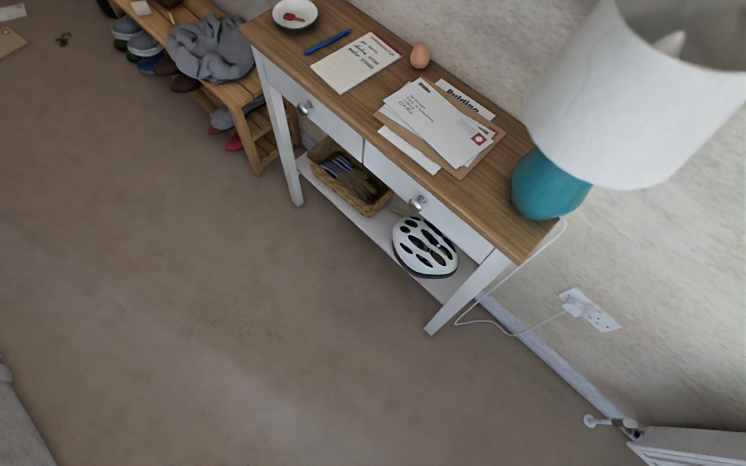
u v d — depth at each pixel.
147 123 1.829
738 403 0.888
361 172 1.408
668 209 0.702
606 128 0.429
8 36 2.020
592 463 1.291
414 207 0.806
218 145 1.789
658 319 0.895
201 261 1.543
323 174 1.327
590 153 0.459
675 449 1.008
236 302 1.478
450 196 0.727
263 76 1.021
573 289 1.037
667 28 0.492
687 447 0.982
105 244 1.560
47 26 2.081
